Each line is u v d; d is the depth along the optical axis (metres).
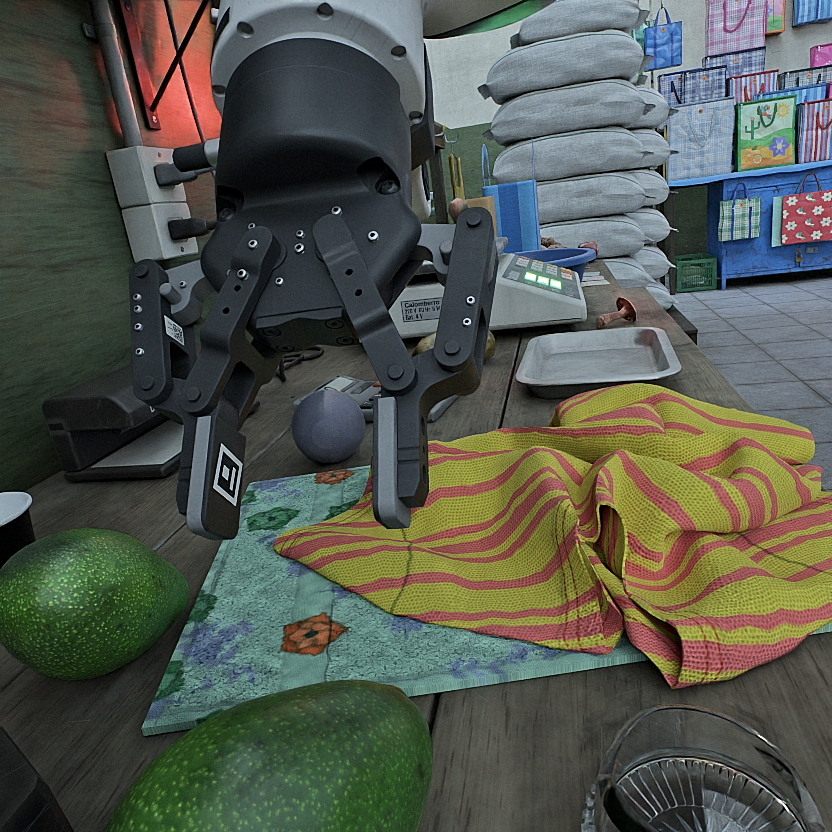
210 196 0.895
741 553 0.286
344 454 0.499
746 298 5.154
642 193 3.594
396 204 0.224
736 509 0.291
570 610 0.282
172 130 0.814
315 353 0.932
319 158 0.218
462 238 0.211
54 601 0.249
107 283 0.681
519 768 0.219
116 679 0.295
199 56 0.888
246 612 0.324
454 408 0.615
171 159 0.737
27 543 0.363
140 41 0.750
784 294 5.104
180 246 0.744
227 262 0.230
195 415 0.212
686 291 5.755
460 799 0.211
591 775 0.213
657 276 4.271
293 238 0.228
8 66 0.571
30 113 0.593
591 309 0.999
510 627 0.280
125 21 0.726
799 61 6.206
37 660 0.254
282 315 0.218
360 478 0.469
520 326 0.849
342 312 0.214
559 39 3.428
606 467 0.309
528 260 1.071
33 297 0.584
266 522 0.420
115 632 0.264
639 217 4.140
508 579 0.315
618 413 0.354
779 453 0.390
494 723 0.240
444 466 0.380
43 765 0.250
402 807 0.166
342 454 0.497
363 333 0.204
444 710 0.249
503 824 0.201
